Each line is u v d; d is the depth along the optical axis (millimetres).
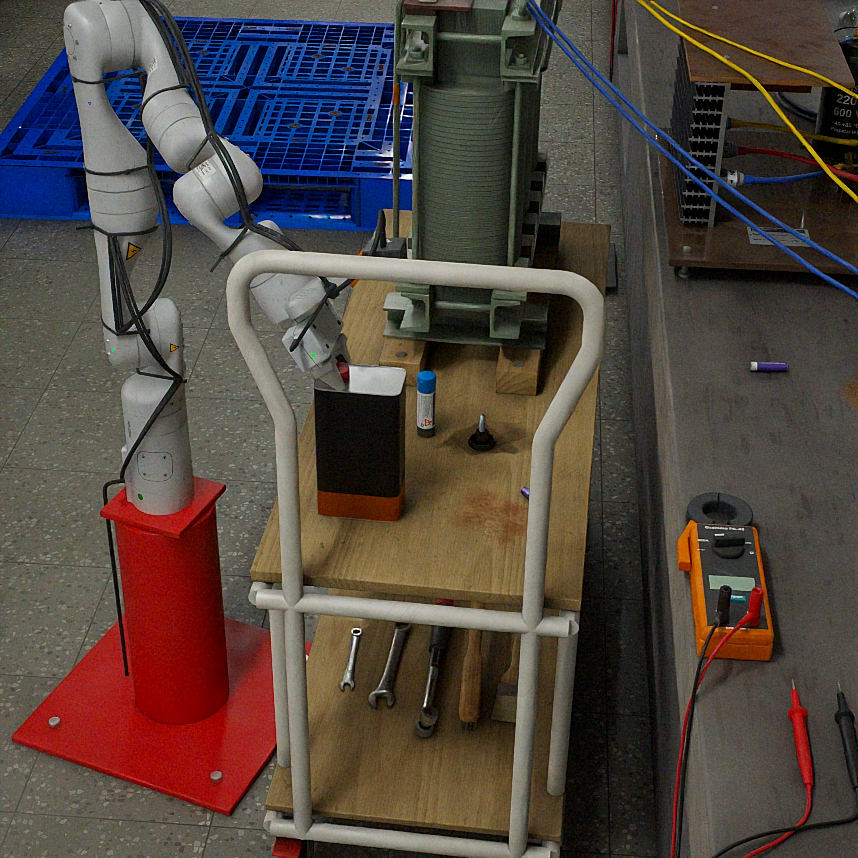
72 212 4088
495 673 2362
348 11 5547
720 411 1765
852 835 1240
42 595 2805
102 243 2104
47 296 3744
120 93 4447
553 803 2143
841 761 1308
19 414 3305
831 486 1645
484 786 2167
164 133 1877
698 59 2004
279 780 2171
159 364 2248
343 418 1920
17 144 4136
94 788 2416
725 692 1377
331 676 2351
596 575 2878
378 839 2106
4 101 4783
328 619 2461
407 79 2066
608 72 5074
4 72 4990
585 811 2392
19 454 3180
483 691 2328
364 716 2280
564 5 5640
